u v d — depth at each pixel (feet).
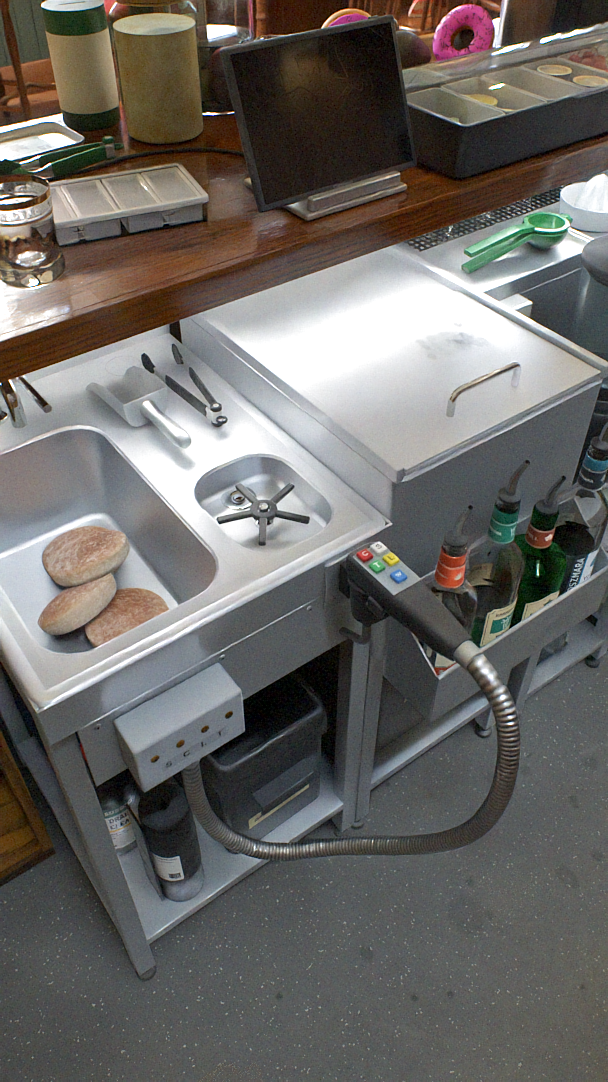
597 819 5.115
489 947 4.586
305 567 3.019
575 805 5.181
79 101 3.962
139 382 3.785
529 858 4.942
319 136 3.333
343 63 3.311
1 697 4.765
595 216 4.512
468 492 3.396
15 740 5.052
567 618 3.966
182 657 2.875
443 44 4.637
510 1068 4.176
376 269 4.209
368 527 3.162
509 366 3.331
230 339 3.664
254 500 3.351
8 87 14.665
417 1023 4.321
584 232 4.590
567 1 4.660
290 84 3.212
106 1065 4.192
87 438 3.689
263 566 3.026
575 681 5.845
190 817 3.875
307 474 3.392
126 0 3.531
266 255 3.140
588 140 3.953
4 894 4.803
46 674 2.688
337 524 3.182
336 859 4.942
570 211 4.580
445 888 4.818
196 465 3.435
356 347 3.648
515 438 3.372
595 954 4.558
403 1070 4.172
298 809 4.626
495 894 4.792
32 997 4.416
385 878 4.860
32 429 3.613
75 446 3.704
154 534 3.534
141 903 4.309
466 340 3.685
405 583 2.856
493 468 3.405
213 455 3.481
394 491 3.115
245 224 3.314
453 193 3.538
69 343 2.856
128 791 4.157
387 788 5.268
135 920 3.974
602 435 3.443
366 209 3.411
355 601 3.047
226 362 3.791
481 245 4.206
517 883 4.837
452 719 5.091
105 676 2.688
